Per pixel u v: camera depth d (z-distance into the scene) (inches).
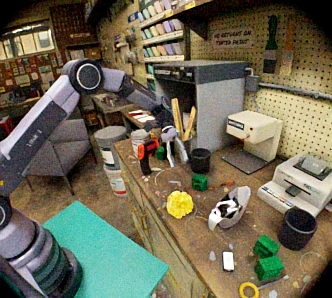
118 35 91.06
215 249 18.98
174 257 24.53
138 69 82.15
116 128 71.55
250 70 31.76
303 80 24.82
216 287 15.51
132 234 61.57
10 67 122.25
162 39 52.92
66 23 128.50
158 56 58.36
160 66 37.91
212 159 34.83
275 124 27.68
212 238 20.22
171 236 21.95
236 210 23.33
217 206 21.10
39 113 13.43
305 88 24.94
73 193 82.13
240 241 19.44
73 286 18.02
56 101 14.08
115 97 97.28
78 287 18.87
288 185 23.27
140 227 48.28
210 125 33.99
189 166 33.41
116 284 19.31
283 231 17.48
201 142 34.71
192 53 46.02
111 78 17.10
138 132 37.96
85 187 86.82
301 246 16.48
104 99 95.45
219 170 31.53
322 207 20.23
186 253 18.95
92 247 23.82
